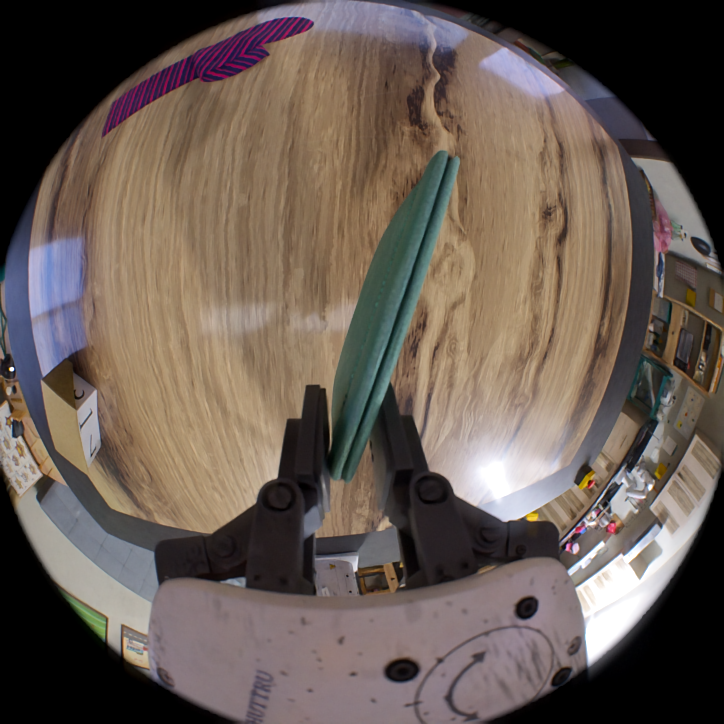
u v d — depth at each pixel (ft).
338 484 1.158
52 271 0.375
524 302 0.943
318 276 0.761
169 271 0.632
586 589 3.753
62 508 1.198
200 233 0.611
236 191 0.582
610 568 3.189
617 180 0.668
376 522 1.380
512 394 1.150
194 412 0.860
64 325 0.518
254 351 0.818
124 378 0.725
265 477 1.060
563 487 2.150
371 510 1.308
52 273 0.380
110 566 1.755
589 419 1.582
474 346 0.980
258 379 0.862
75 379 0.596
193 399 0.837
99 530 1.972
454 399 1.073
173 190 0.509
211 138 0.455
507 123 0.555
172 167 0.462
